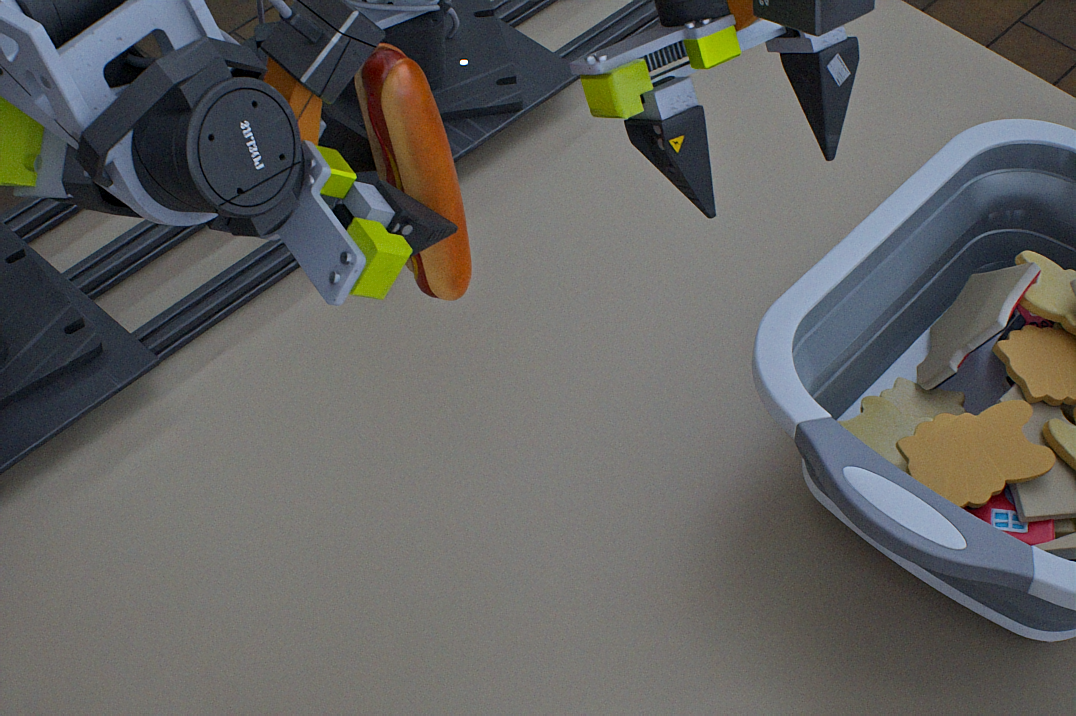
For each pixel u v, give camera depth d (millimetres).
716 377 1160
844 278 1053
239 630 1034
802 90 923
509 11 1371
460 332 1184
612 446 1123
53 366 1117
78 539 1075
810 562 1067
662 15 885
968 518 936
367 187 841
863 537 1054
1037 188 1145
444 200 883
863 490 947
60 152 763
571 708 1002
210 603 1046
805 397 988
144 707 1000
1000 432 1021
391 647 1028
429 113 853
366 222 807
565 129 1313
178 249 1233
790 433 987
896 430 1056
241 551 1070
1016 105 1335
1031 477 1009
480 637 1032
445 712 1000
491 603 1047
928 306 1142
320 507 1091
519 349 1175
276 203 738
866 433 1064
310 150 826
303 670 1017
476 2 1353
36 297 1155
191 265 1223
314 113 823
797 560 1068
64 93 711
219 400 1146
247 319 1191
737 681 1014
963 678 1015
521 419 1137
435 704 1003
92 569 1061
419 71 847
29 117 775
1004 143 1127
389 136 865
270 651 1025
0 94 747
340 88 814
